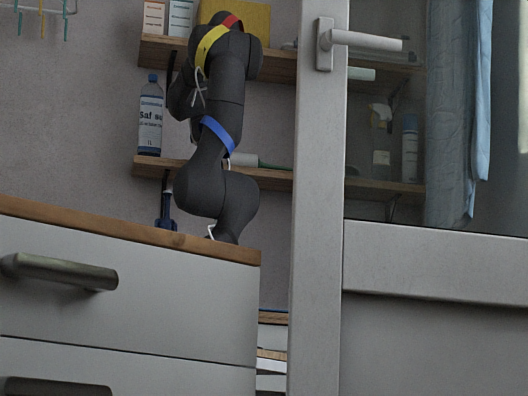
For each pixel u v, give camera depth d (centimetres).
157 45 367.1
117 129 385.3
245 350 172.4
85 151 382.3
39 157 379.2
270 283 387.7
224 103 295.8
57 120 382.0
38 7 386.0
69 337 151.5
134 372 158.2
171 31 377.6
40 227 149.9
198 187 292.1
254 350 173.7
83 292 153.6
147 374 159.7
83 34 387.6
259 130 394.3
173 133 388.6
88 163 381.9
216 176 294.6
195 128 353.2
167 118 388.9
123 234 159.0
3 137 378.0
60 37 386.0
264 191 391.6
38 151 379.5
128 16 391.3
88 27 388.2
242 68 299.7
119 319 157.3
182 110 341.2
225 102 295.8
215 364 168.2
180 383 163.5
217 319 169.2
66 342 151.2
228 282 171.3
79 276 149.0
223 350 169.5
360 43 174.9
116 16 390.5
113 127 385.1
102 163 382.8
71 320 152.0
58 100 383.0
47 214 150.9
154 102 374.9
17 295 146.8
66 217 152.9
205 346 167.2
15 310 146.4
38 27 385.1
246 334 172.8
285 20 401.4
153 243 162.5
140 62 384.6
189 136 389.5
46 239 150.4
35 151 379.3
